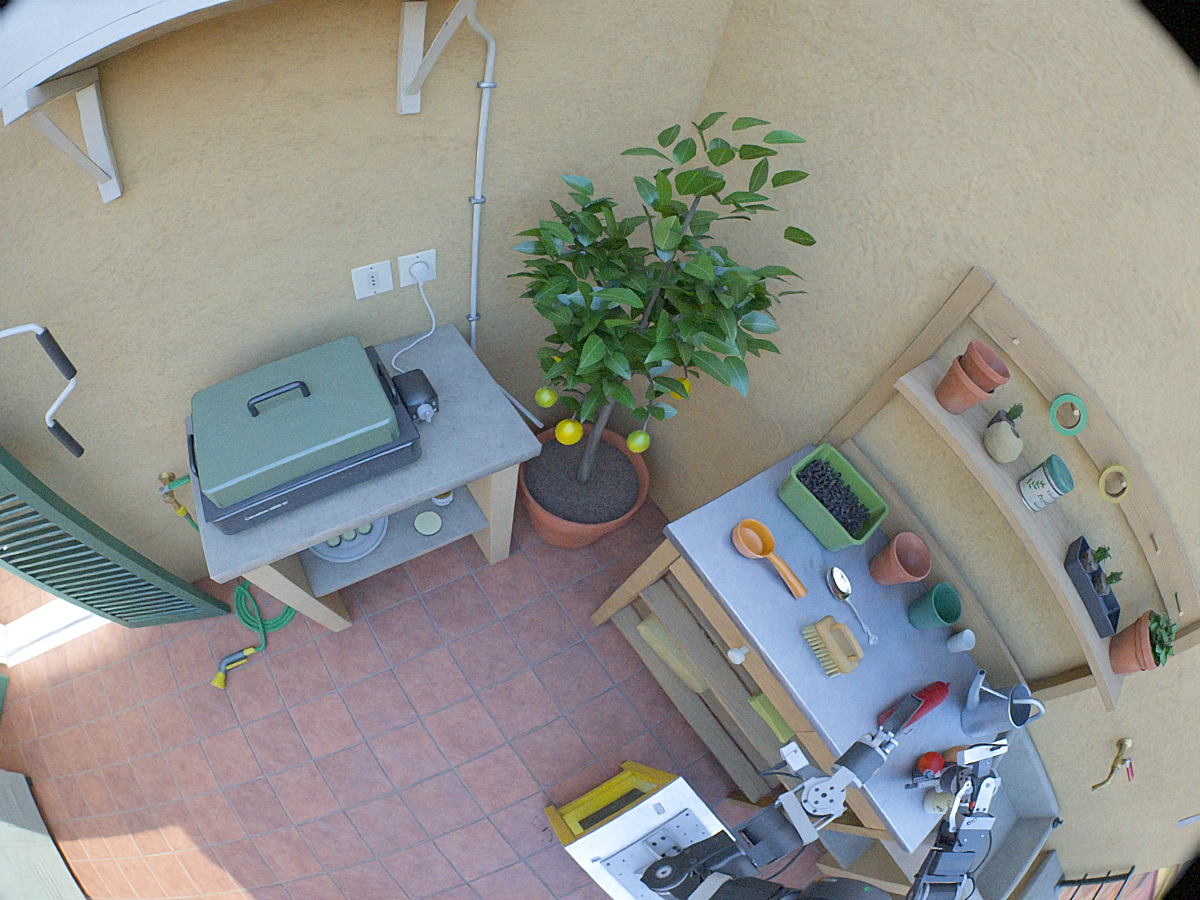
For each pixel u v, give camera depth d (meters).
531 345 1.354
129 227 0.448
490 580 1.552
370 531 1.177
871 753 0.422
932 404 0.603
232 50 0.320
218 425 0.665
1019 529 0.501
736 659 0.766
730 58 0.685
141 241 0.484
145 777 0.837
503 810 1.111
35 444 0.557
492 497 1.117
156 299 0.588
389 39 0.447
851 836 0.963
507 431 0.943
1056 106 0.244
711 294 0.624
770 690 0.766
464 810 1.091
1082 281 0.382
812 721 0.650
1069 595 0.435
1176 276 0.207
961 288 0.560
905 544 0.797
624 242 0.774
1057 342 0.470
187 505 1.039
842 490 0.857
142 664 1.082
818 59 0.543
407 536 1.203
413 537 1.205
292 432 0.684
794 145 0.719
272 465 0.646
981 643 0.703
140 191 0.415
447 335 1.078
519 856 1.022
